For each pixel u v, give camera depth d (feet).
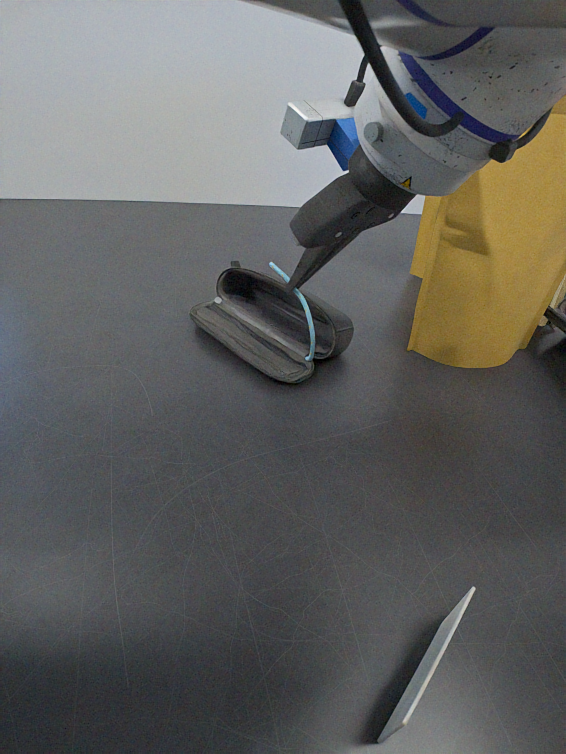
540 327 1.992
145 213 3.078
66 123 2.951
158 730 0.746
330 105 1.000
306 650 0.869
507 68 0.604
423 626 0.914
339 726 0.764
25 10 2.505
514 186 1.302
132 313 1.930
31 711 0.753
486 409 1.503
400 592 0.974
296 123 0.959
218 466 1.252
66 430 1.337
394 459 1.301
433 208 2.118
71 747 0.715
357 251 2.641
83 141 3.033
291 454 1.301
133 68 2.729
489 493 1.210
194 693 0.797
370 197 0.968
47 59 2.688
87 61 2.700
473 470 1.276
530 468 1.290
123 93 2.828
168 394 1.497
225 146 3.050
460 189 1.333
